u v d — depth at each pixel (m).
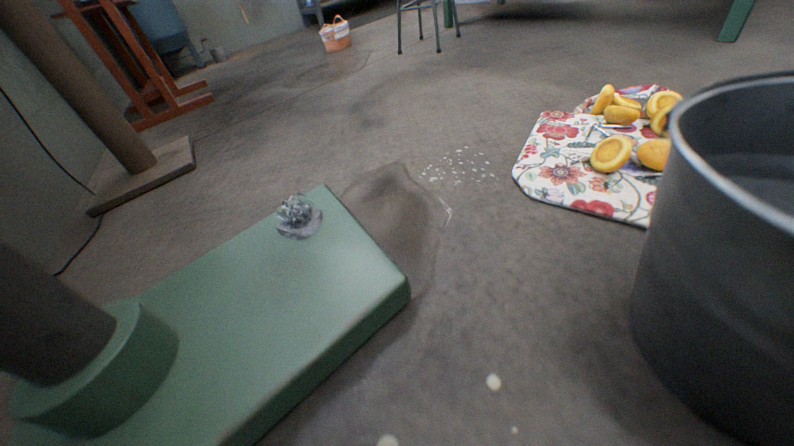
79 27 1.276
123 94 2.126
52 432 0.367
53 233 0.842
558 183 0.587
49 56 0.800
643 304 0.330
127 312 0.383
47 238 0.813
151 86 1.666
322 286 0.455
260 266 0.515
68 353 0.317
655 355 0.327
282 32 3.349
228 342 0.414
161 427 0.346
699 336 0.257
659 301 0.296
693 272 0.241
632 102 0.730
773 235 0.176
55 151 1.045
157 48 2.324
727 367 0.245
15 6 0.738
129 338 0.354
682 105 0.283
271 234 0.577
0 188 0.754
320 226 0.565
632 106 0.708
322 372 0.392
